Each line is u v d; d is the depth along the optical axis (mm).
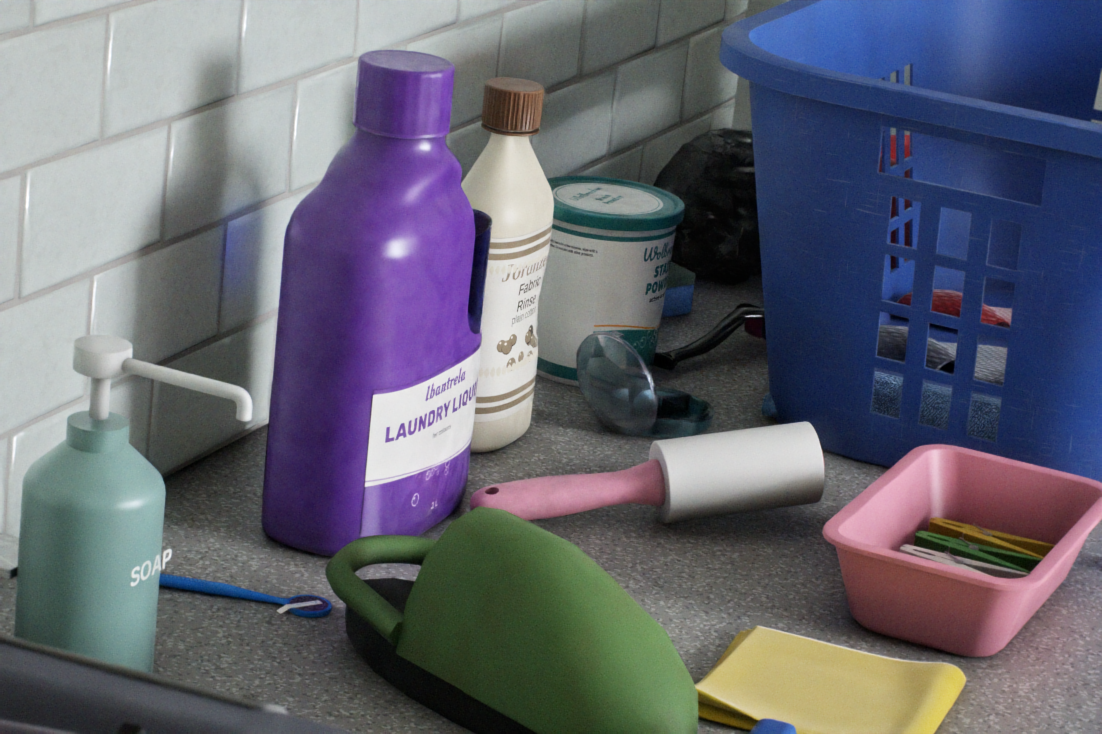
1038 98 2469
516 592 1587
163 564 1605
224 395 1544
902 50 2366
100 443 1572
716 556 1885
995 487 1928
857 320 2035
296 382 1788
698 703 1659
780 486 1912
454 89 2159
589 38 2363
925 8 2410
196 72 1822
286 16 1908
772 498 1916
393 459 1806
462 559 1616
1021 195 2481
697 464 1900
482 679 1589
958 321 2003
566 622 1570
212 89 1844
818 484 1918
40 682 473
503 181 1964
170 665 1649
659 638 1583
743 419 2137
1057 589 1893
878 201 1995
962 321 2002
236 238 1914
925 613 1766
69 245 1735
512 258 1973
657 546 1890
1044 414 2003
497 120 1965
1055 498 1914
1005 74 2469
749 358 2270
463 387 1867
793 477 1912
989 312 2358
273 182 1943
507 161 1969
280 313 1791
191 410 1911
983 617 1750
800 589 1848
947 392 2195
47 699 468
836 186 2004
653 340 2180
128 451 1585
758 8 2675
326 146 1998
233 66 1861
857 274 2022
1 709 467
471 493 1943
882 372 2259
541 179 1997
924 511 1925
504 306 1985
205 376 1918
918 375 2031
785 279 2062
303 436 1794
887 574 1764
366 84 1785
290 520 1813
